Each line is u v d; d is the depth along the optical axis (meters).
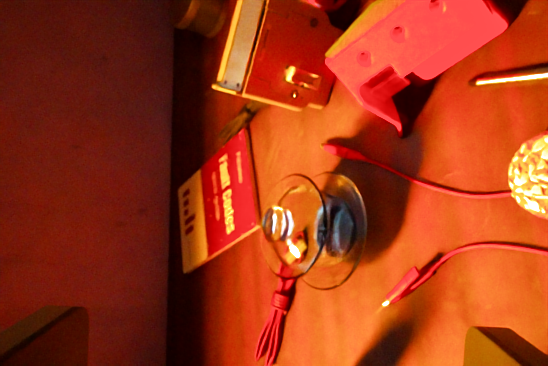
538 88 0.382
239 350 0.653
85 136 0.843
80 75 0.865
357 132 0.534
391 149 0.492
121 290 0.813
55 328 0.084
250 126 0.711
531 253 0.369
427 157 0.456
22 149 0.777
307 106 0.611
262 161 0.673
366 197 0.510
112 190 0.847
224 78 0.549
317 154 0.583
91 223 0.812
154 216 0.880
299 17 0.529
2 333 0.079
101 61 0.896
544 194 0.349
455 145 0.434
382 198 0.493
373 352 0.474
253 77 0.518
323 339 0.531
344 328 0.508
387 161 0.494
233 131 0.732
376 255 0.488
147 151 0.904
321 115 0.587
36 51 0.830
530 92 0.387
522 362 0.078
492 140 0.407
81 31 0.887
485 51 0.424
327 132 0.574
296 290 0.578
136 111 0.912
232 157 0.722
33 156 0.784
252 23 0.517
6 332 0.080
